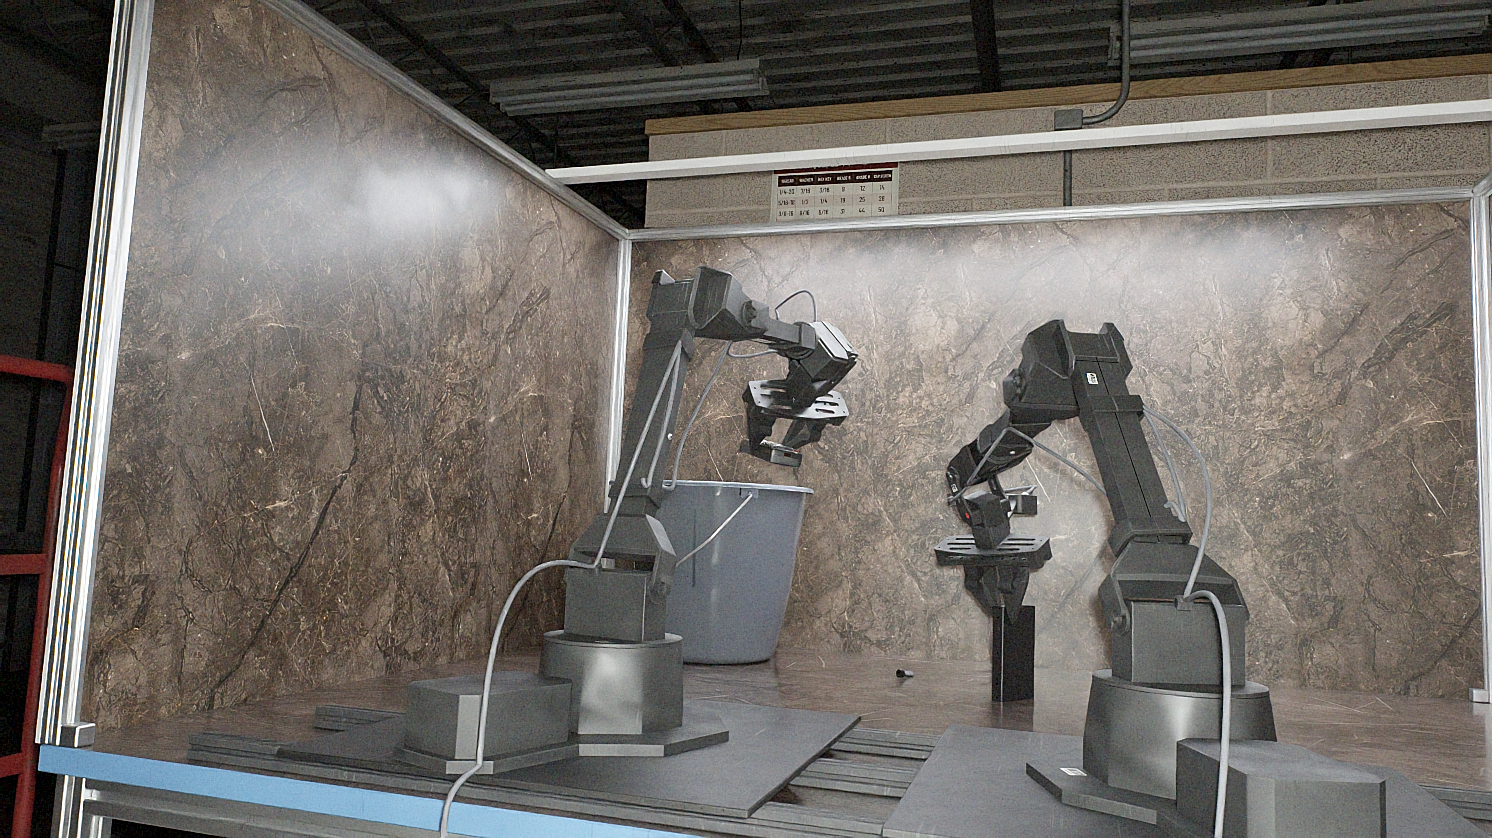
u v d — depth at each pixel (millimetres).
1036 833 641
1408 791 796
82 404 905
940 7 5073
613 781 726
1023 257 1765
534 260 1674
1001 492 1289
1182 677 755
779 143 2477
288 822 813
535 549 1686
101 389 909
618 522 923
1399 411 1568
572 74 6050
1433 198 1568
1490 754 1095
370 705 1111
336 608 1230
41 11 5583
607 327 1939
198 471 1034
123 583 953
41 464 6102
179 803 839
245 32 1087
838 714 1026
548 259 1719
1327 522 1581
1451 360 1554
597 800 735
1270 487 1610
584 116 6681
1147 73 5703
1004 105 2322
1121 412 900
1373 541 1560
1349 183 2112
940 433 1775
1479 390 1523
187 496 1021
